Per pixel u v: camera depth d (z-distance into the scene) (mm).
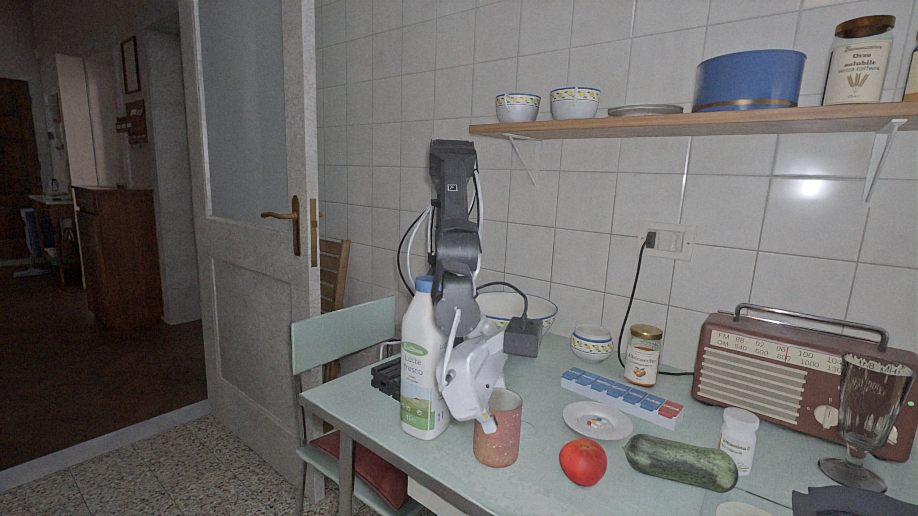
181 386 2291
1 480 1571
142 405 2096
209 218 1778
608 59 1001
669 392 863
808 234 811
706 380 800
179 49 2947
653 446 606
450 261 551
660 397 841
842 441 689
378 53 1475
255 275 1604
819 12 764
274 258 1476
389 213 1539
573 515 535
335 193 1726
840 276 790
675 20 906
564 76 1072
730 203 884
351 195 1663
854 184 763
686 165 926
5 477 1587
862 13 731
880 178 741
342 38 1584
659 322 1000
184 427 1934
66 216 3979
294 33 1244
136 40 2929
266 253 1508
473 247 584
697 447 600
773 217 842
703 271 930
